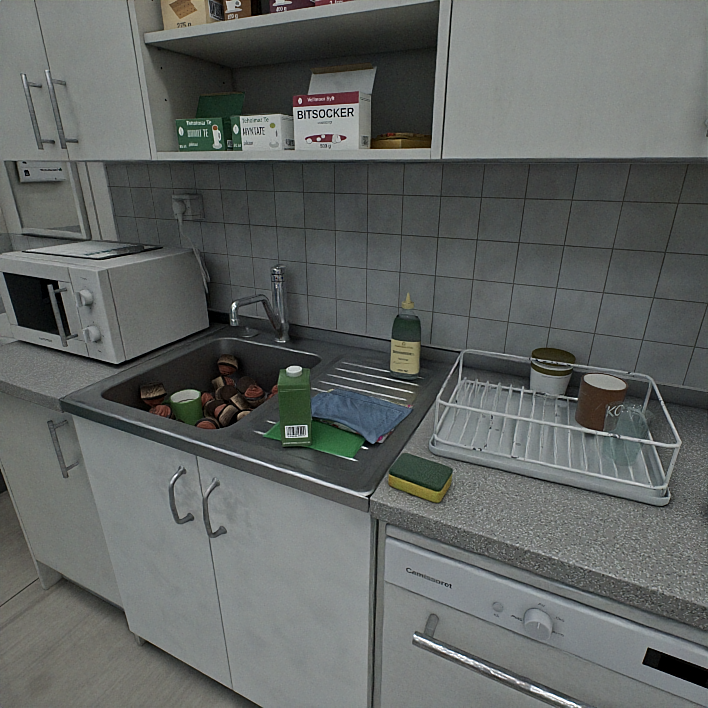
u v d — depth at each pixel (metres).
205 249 1.513
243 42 0.973
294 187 1.293
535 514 0.716
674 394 1.050
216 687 1.333
